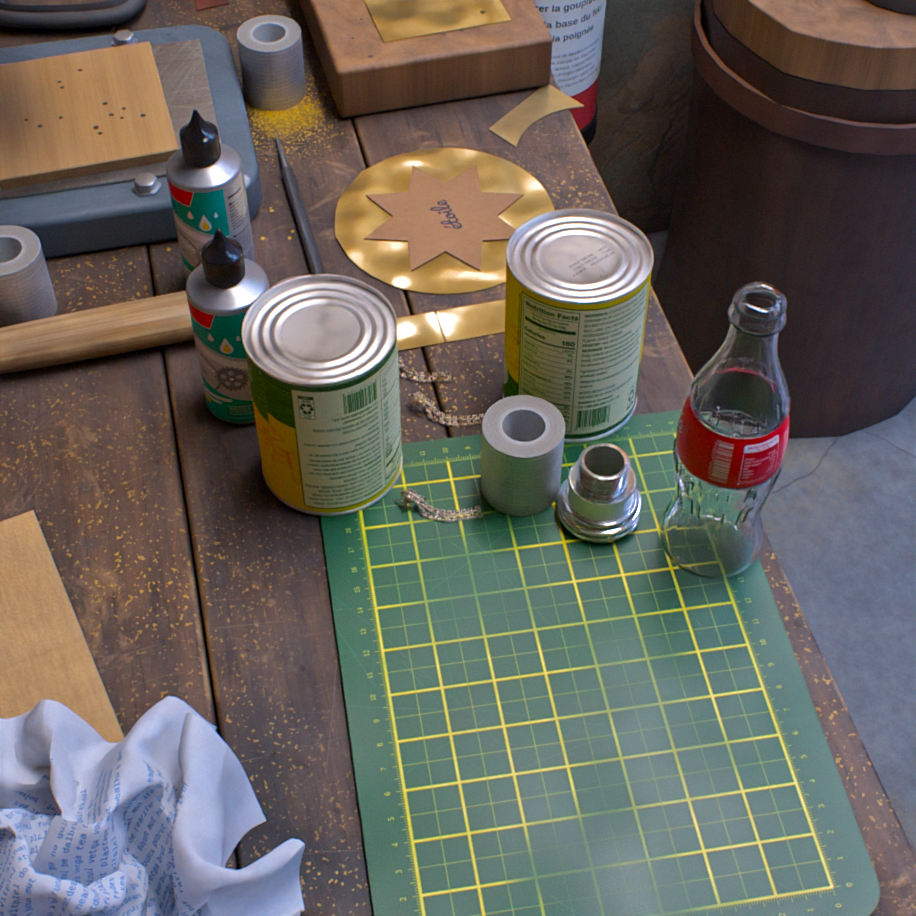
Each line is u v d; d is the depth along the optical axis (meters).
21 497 0.783
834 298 1.779
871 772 0.681
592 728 0.691
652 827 0.659
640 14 1.917
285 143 0.980
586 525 0.753
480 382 0.839
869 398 1.929
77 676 0.707
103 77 0.956
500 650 0.719
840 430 1.948
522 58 0.996
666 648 0.720
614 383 0.782
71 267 0.900
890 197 1.661
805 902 0.637
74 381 0.838
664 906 0.635
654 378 0.842
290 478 0.756
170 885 0.613
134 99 0.941
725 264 1.808
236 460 0.801
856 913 0.634
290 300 0.734
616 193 2.144
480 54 0.984
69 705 0.697
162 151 0.907
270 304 0.733
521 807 0.665
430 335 0.863
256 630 0.730
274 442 0.742
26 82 0.952
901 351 1.890
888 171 1.631
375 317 0.727
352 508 0.771
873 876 0.644
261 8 1.083
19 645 0.718
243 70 0.990
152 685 0.709
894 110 1.566
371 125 0.993
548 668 0.713
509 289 0.761
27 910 0.591
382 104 0.993
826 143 1.599
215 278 0.747
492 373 0.844
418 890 0.639
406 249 0.911
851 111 1.569
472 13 1.006
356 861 0.651
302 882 0.645
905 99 1.555
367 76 0.973
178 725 0.651
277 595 0.744
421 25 0.997
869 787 0.676
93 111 0.933
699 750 0.684
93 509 0.778
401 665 0.713
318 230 0.924
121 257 0.906
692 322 1.922
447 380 0.838
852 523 1.861
